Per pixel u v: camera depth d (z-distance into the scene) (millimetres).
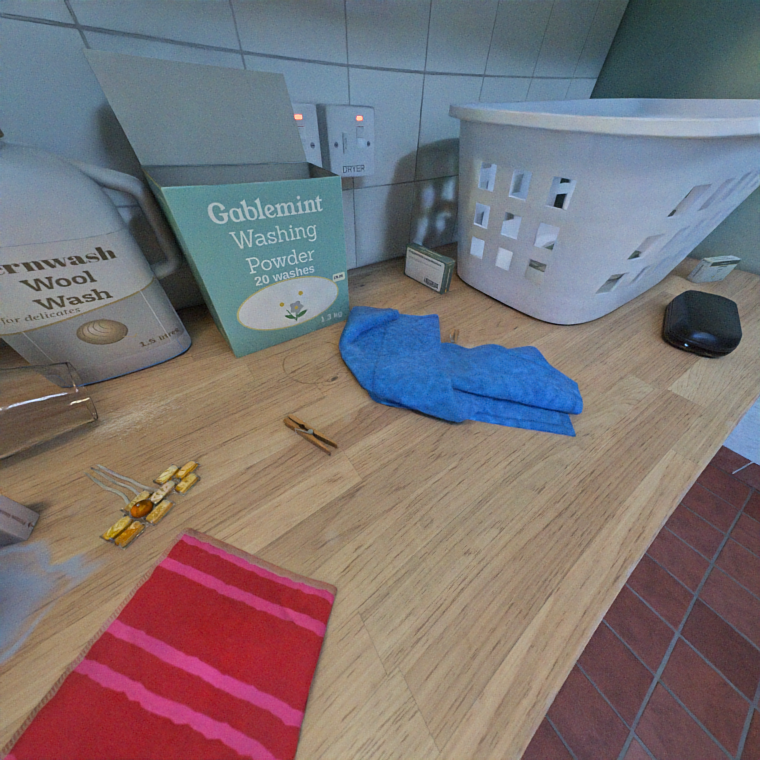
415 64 520
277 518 276
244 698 196
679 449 355
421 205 681
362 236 634
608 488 315
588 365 456
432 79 549
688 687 899
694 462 344
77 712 199
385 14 463
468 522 281
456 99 596
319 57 443
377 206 617
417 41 505
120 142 381
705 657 945
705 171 349
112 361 378
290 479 302
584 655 921
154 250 452
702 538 1178
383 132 546
